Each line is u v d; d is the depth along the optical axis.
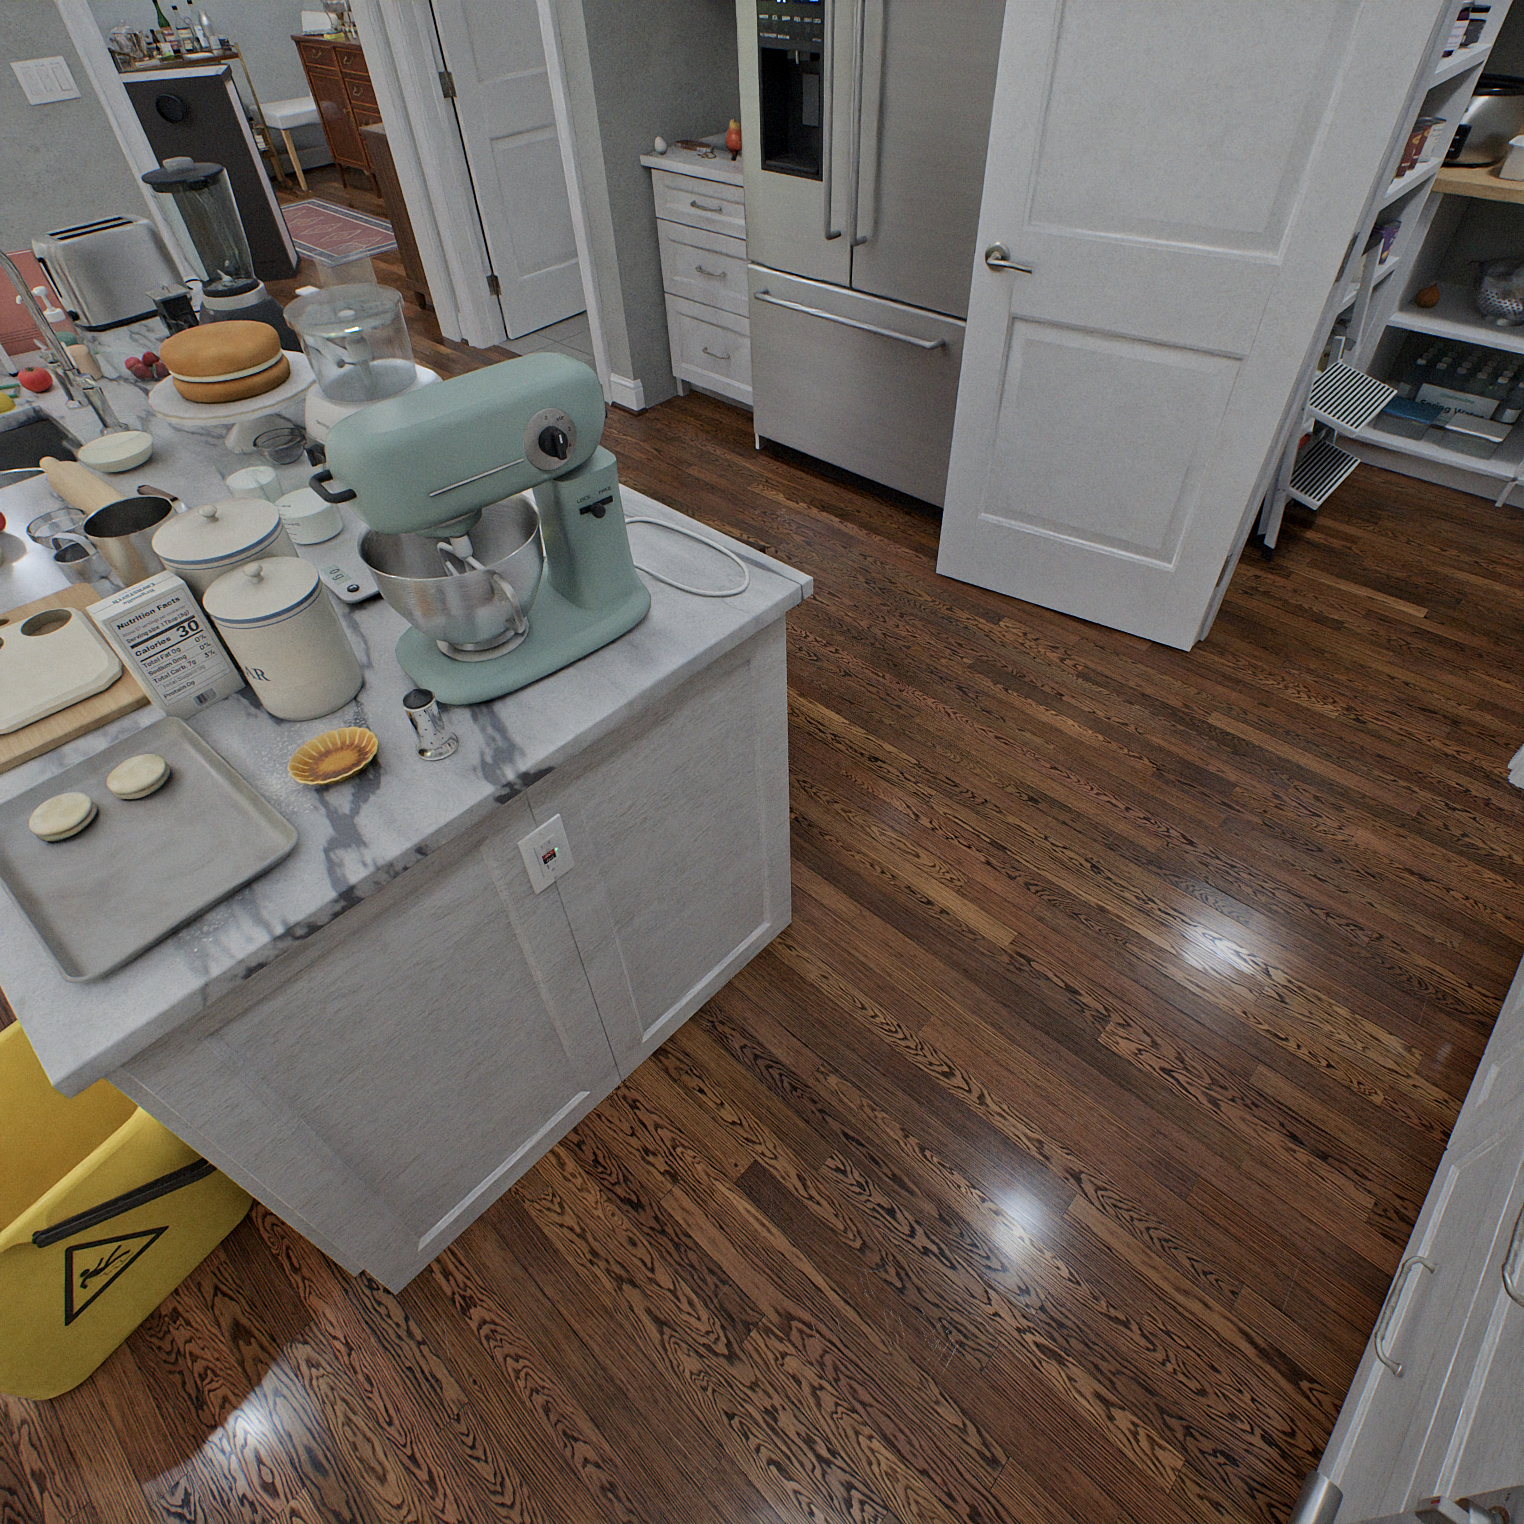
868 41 2.349
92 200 3.249
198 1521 1.306
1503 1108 1.375
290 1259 1.549
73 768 1.078
